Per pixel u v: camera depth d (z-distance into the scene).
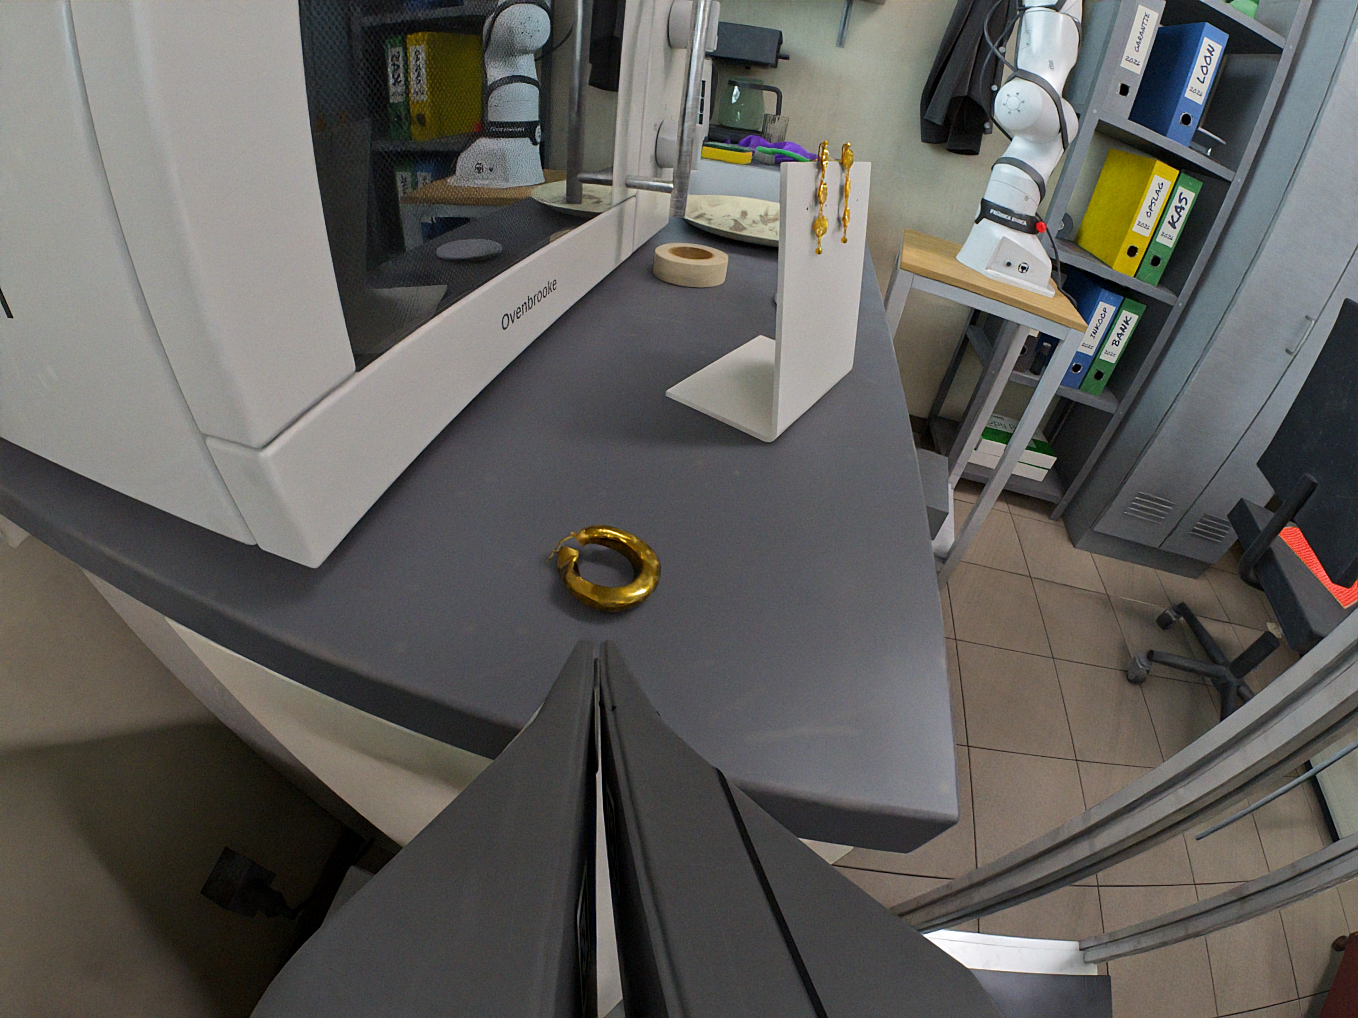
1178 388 1.236
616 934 0.067
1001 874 0.450
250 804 0.533
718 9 0.318
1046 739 1.119
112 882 0.318
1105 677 1.268
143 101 0.061
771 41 1.126
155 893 0.370
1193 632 1.425
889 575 0.205
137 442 0.132
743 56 1.160
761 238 0.478
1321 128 0.690
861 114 1.383
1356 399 0.684
